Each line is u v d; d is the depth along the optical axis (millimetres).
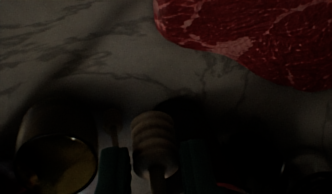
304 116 554
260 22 462
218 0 441
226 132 544
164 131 198
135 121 206
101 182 169
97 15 445
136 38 464
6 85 464
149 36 466
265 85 521
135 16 452
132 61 476
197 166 173
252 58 480
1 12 427
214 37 460
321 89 516
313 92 539
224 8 446
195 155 179
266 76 494
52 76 468
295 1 457
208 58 491
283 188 506
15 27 436
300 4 460
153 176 189
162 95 503
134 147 202
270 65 488
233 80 510
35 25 439
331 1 463
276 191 501
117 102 497
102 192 163
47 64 461
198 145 185
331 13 470
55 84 473
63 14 438
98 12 444
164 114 206
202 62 492
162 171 192
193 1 437
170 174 199
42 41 448
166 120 207
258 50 477
